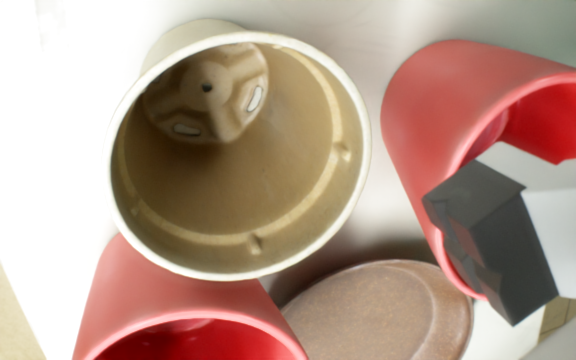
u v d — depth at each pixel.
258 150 0.278
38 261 0.303
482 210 0.074
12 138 0.268
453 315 0.378
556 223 0.070
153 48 0.255
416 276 0.364
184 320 0.334
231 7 0.264
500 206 0.072
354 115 0.214
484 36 0.301
